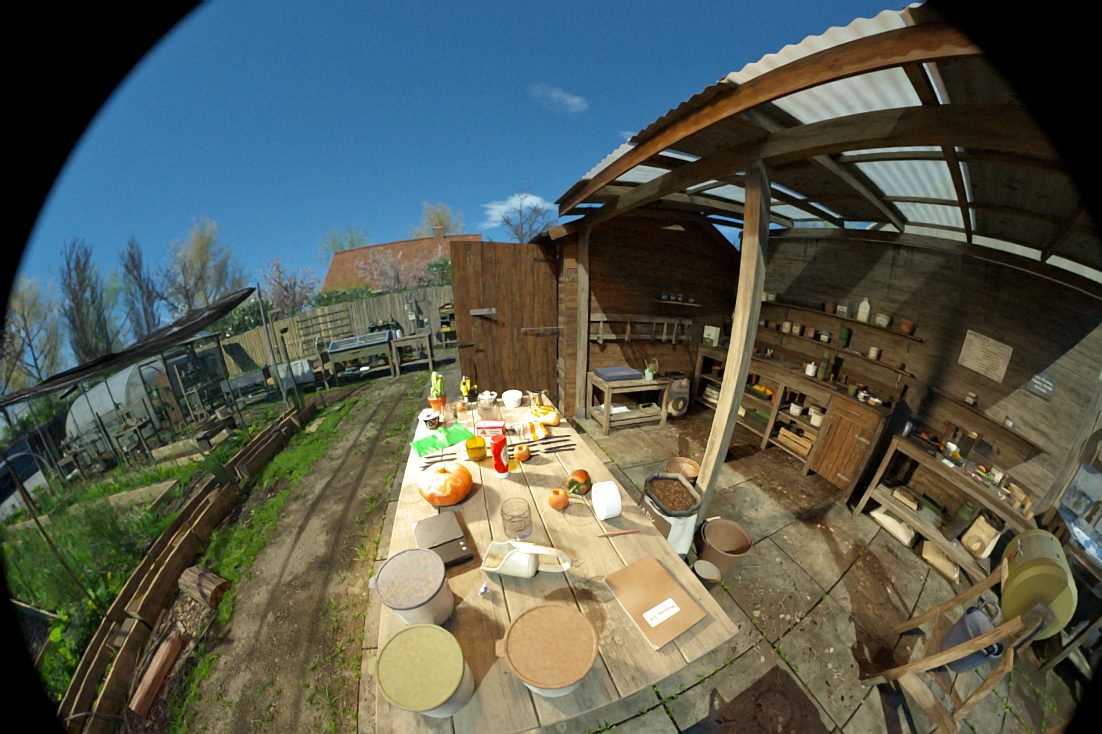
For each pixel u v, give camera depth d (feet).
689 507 4.223
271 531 5.008
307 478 7.115
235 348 17.205
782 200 4.340
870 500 6.078
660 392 11.166
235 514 5.257
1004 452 2.202
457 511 2.735
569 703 1.271
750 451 8.830
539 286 8.682
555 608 1.485
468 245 6.689
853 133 1.031
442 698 0.983
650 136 2.843
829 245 5.947
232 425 9.081
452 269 6.748
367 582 4.386
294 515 5.648
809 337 7.539
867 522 5.335
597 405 11.108
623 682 1.376
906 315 4.387
